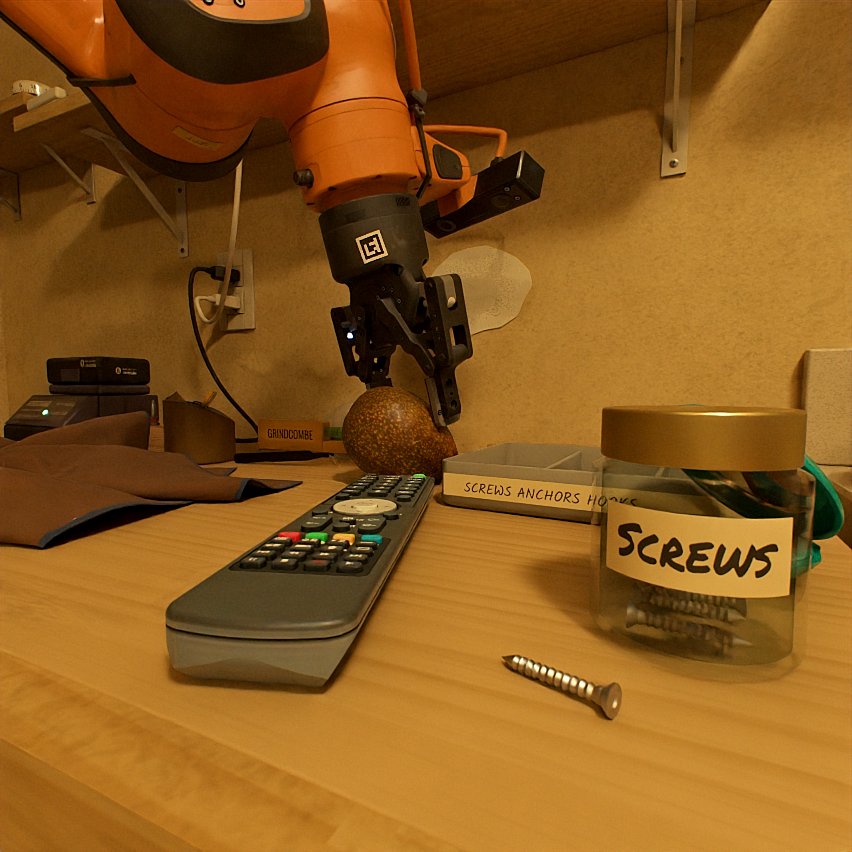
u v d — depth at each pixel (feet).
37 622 0.549
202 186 2.543
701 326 1.613
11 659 0.476
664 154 1.617
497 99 1.853
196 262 2.601
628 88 1.661
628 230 1.688
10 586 0.649
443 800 0.312
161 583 0.654
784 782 0.330
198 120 1.053
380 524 0.659
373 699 0.410
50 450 1.139
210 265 2.558
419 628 0.530
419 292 1.170
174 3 0.858
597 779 0.329
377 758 0.346
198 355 2.643
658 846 0.283
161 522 0.950
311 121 1.085
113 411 2.189
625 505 0.467
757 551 0.419
